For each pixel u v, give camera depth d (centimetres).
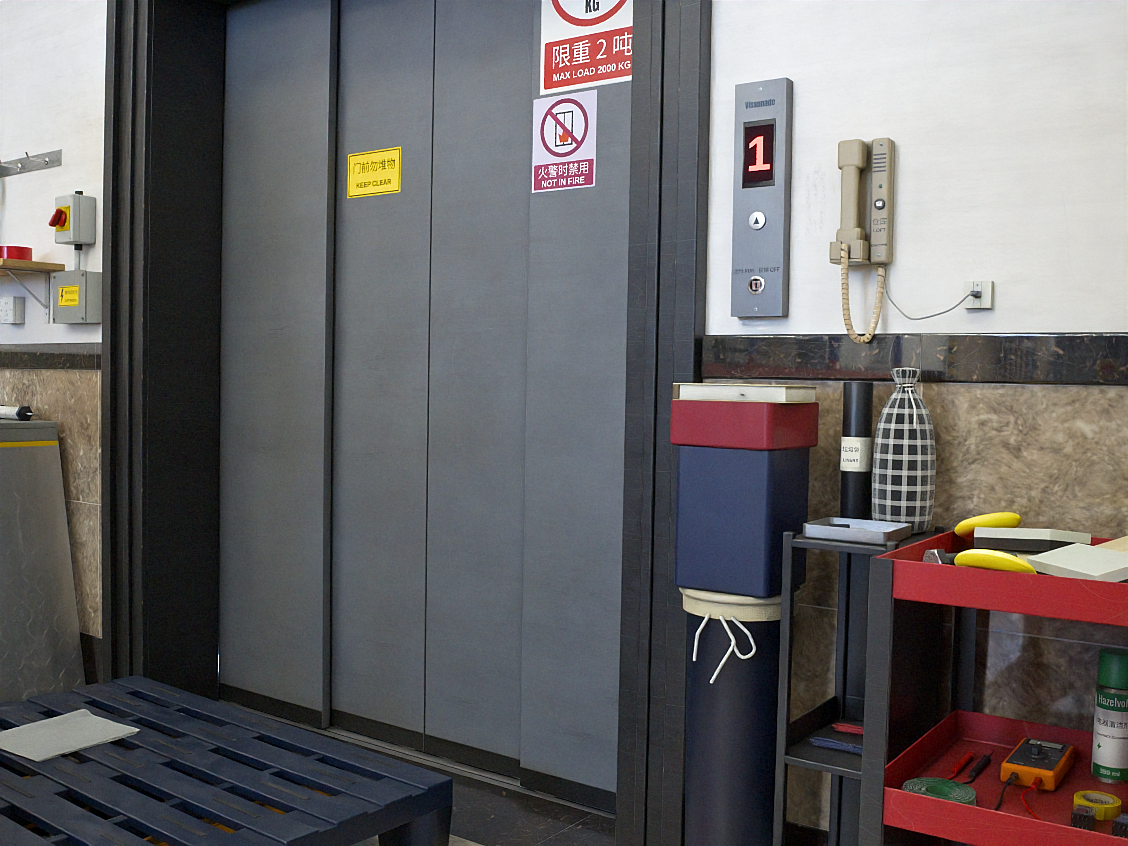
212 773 228.7
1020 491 172.8
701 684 181.1
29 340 347.0
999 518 162.0
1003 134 174.8
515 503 271.6
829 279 192.6
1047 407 170.2
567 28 254.4
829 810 192.6
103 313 314.1
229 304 327.6
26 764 229.7
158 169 309.5
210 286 325.8
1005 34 174.1
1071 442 168.2
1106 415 165.2
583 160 252.7
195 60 317.7
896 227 185.4
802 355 192.7
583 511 255.0
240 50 322.6
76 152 329.2
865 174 186.1
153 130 307.5
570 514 257.2
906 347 182.0
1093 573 126.5
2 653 305.9
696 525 180.5
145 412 309.6
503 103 270.9
